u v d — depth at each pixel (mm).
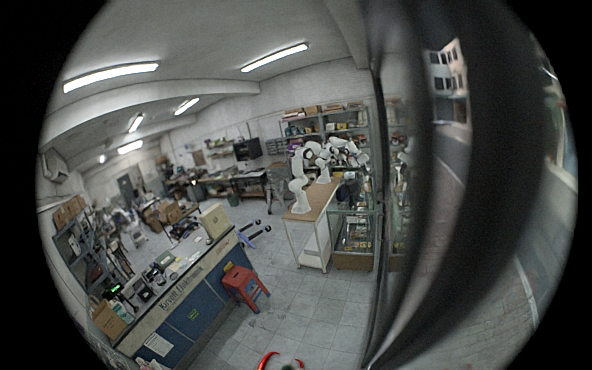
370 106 3078
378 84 919
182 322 989
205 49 1351
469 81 111
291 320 1472
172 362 640
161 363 525
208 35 1096
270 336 1294
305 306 1627
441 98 139
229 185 5471
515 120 64
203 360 904
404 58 148
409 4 97
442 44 1750
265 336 1294
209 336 1206
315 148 1742
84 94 462
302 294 1793
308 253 2215
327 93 3266
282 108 3744
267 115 3923
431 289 244
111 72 580
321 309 1558
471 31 63
